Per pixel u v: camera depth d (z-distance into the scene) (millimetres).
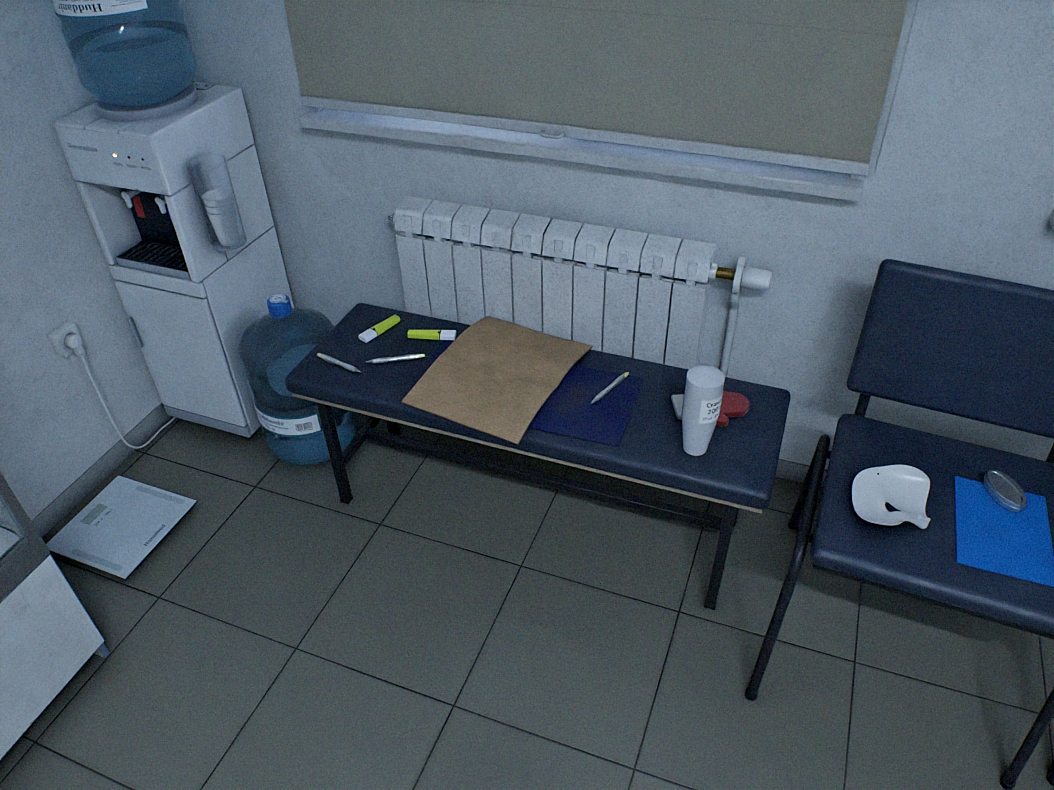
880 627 1817
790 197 1717
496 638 1822
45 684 1622
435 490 2190
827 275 1794
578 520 2094
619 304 1909
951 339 1506
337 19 1828
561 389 1818
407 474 2240
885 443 1616
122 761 1608
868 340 1572
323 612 1887
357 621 1866
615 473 1670
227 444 2353
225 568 1994
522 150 1827
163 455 2322
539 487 2190
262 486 2215
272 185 2229
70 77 1878
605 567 1973
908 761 1572
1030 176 1514
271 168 2193
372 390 1836
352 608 1894
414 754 1613
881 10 1425
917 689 1693
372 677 1751
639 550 2011
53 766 1600
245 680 1750
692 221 1835
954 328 1495
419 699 1708
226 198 1900
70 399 2087
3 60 1712
